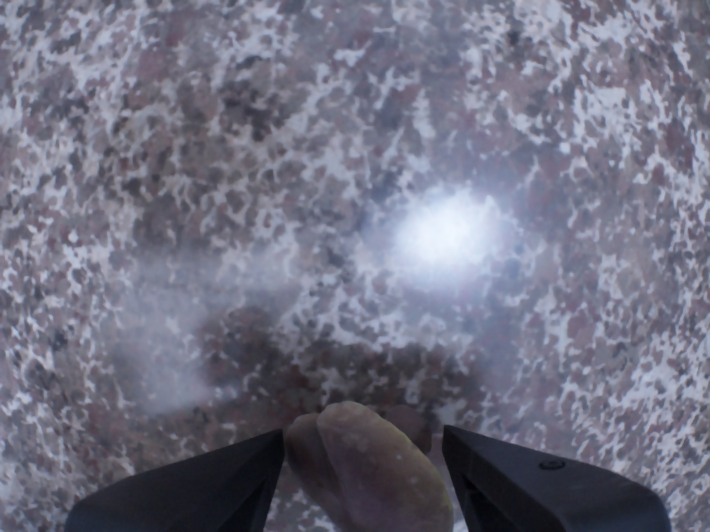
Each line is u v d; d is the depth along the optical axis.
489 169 0.141
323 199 0.140
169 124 0.135
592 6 0.137
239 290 0.141
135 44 0.131
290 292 0.142
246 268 0.141
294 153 0.138
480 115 0.139
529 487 0.077
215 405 0.145
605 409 0.153
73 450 0.145
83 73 0.131
